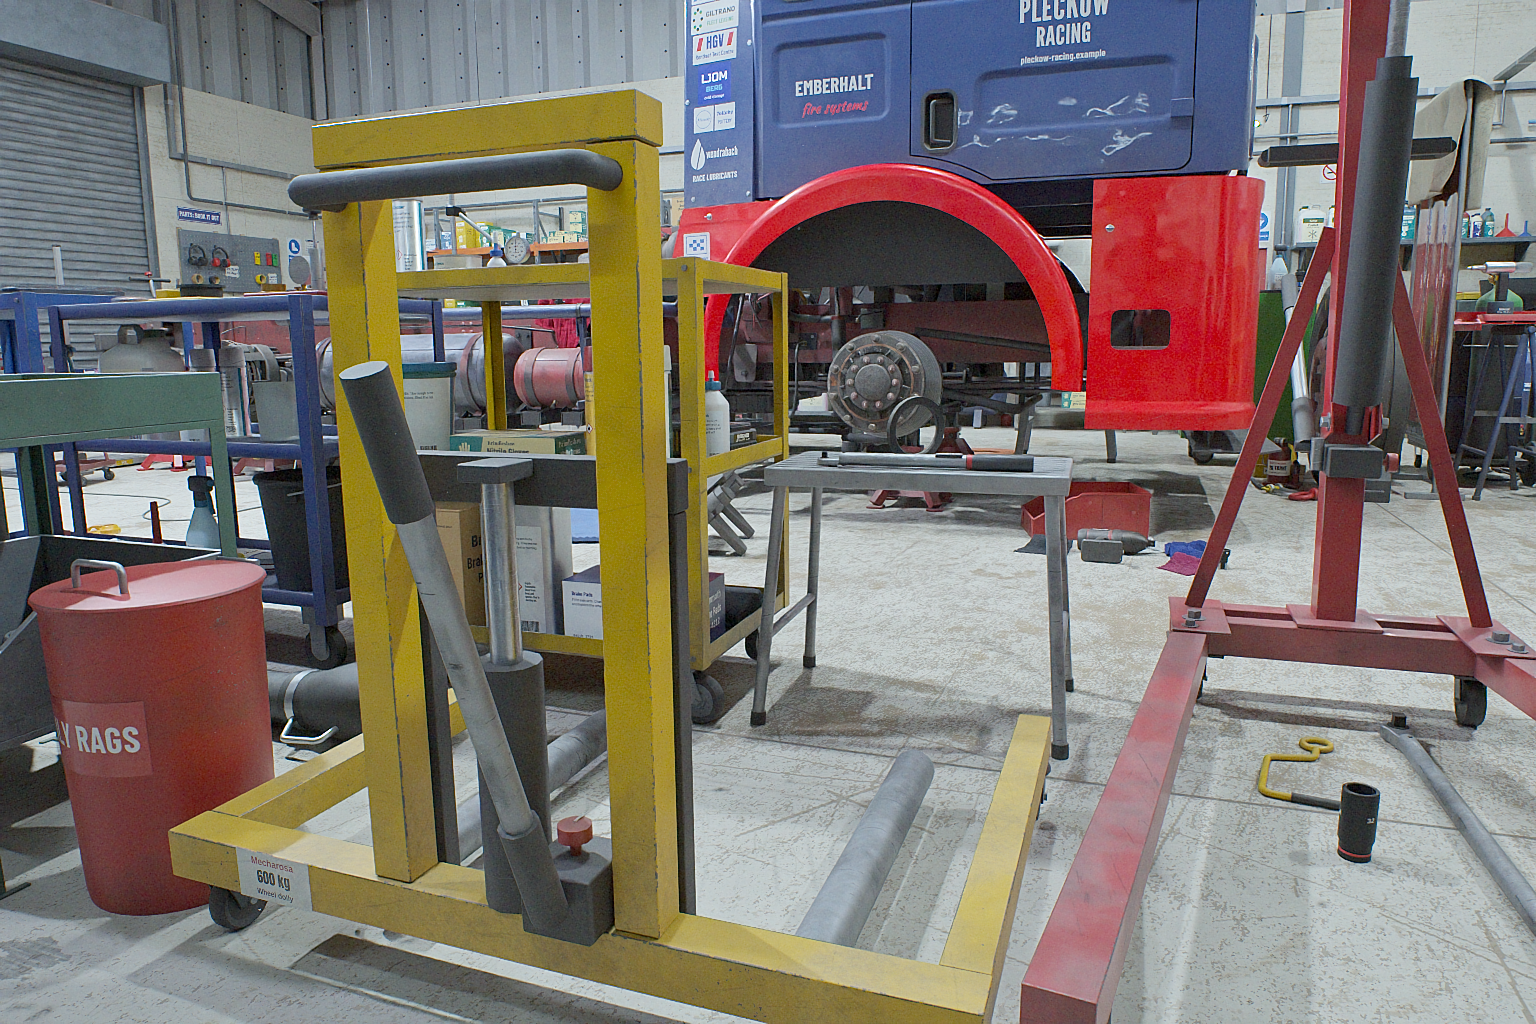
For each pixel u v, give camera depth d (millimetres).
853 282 4069
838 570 3246
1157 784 1238
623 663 930
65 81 8273
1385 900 1294
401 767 1050
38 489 1828
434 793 1112
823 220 4072
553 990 1140
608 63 9592
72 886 1359
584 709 2030
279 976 1164
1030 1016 857
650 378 893
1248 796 1603
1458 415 5096
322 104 10698
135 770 1249
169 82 8743
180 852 1188
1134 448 6782
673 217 9066
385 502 717
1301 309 1936
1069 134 3503
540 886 902
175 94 9175
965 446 5485
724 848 1463
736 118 3929
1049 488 1735
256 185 10106
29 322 2397
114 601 1224
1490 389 4832
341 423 1003
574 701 2076
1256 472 5304
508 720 980
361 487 1007
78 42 7946
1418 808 1547
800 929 1120
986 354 4411
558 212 9939
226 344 5523
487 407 2492
